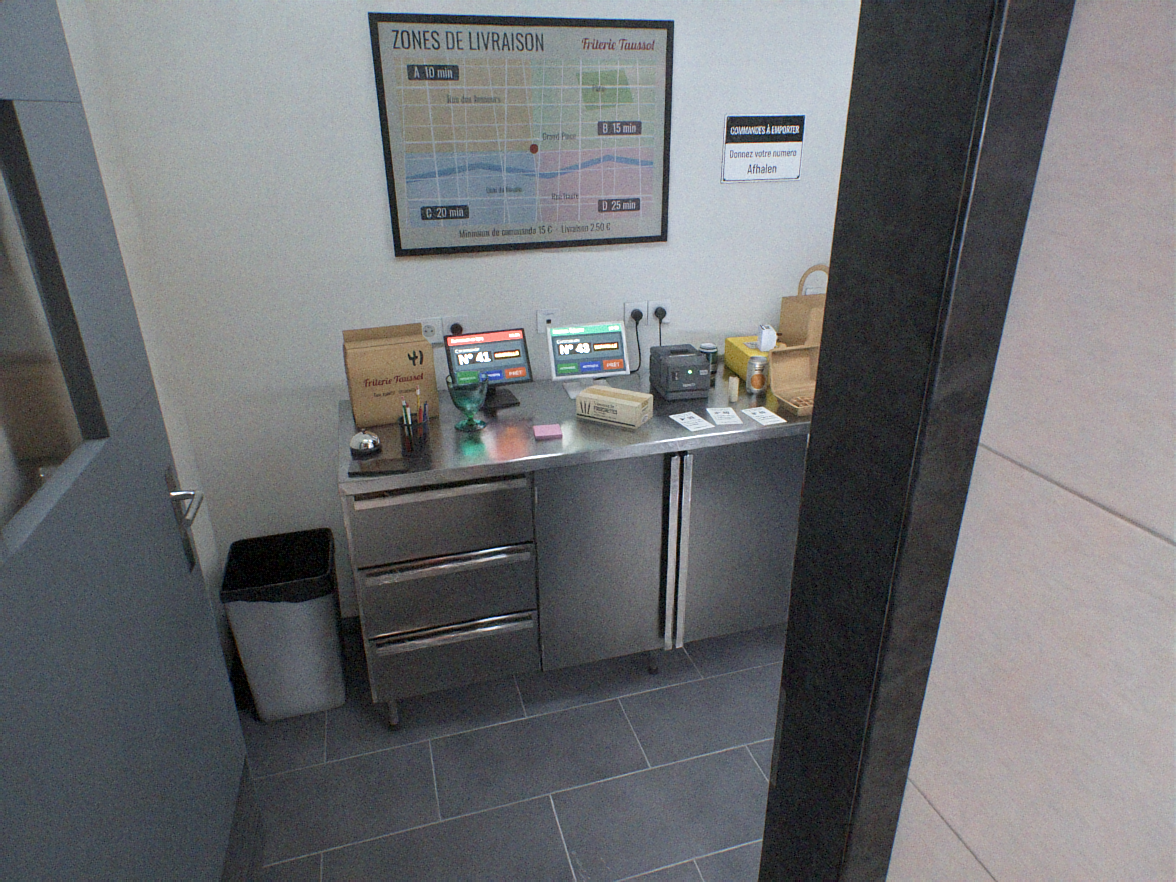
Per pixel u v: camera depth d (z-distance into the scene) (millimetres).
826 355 772
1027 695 669
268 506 2478
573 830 1986
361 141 2150
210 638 1663
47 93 1149
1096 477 578
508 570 2145
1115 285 545
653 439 2091
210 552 2390
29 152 1067
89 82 1819
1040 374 615
